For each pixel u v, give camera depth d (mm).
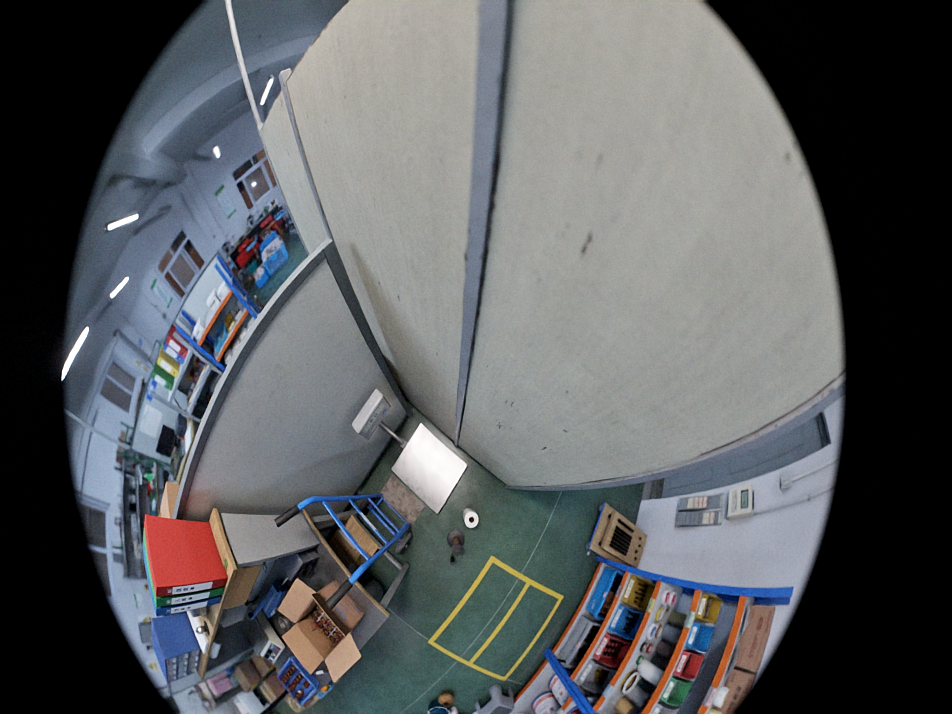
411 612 1087
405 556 1307
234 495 340
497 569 1268
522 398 467
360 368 867
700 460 133
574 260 183
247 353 327
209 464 235
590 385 284
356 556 1131
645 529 1072
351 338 730
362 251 490
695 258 67
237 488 354
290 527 588
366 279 604
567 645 749
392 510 1461
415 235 327
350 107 158
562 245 182
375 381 1031
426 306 479
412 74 104
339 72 102
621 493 1428
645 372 184
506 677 746
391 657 845
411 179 238
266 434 466
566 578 1165
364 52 77
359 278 638
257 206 3029
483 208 208
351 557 1121
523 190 167
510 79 80
